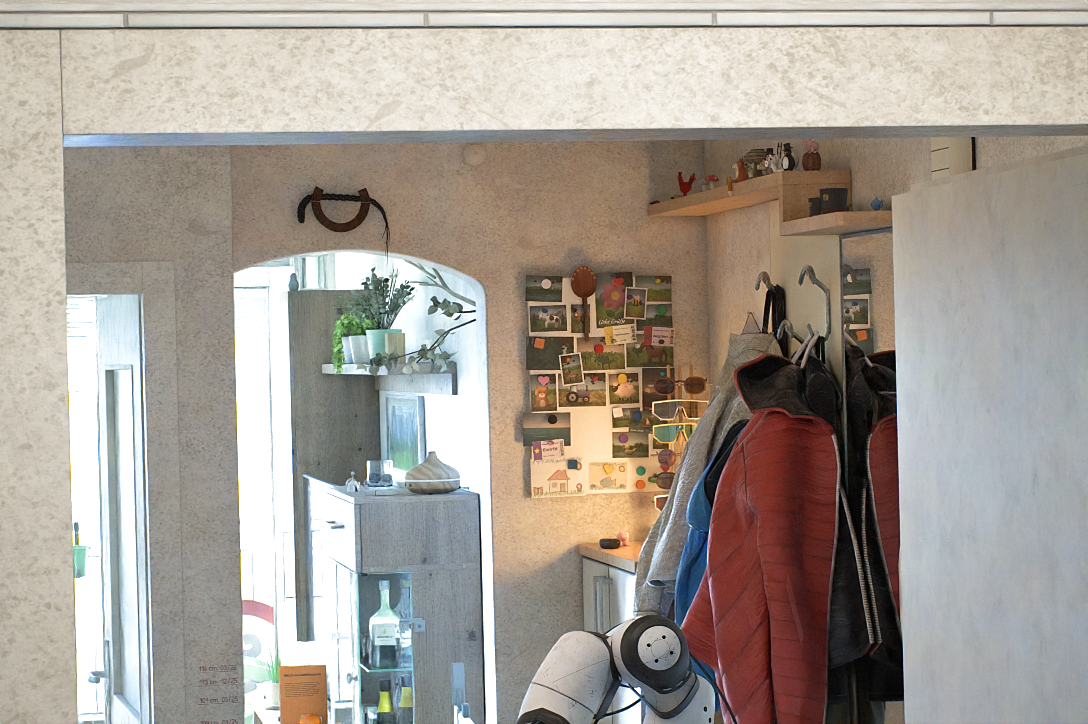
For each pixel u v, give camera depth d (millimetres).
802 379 6222
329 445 10708
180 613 6019
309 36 1845
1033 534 2596
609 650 4271
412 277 9755
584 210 7377
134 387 6281
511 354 7340
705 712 4269
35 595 1811
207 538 6034
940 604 2900
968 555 2799
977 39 1932
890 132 1972
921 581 2967
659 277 7394
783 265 6614
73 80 1816
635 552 6991
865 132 1967
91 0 1822
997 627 2711
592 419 7360
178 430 6022
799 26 1912
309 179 7240
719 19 1893
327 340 10707
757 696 5981
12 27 1808
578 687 4223
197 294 6030
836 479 6073
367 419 10735
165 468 6013
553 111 1875
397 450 10145
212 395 6036
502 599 7335
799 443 6089
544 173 7356
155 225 6013
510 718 7339
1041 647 2582
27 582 1810
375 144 7272
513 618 7340
